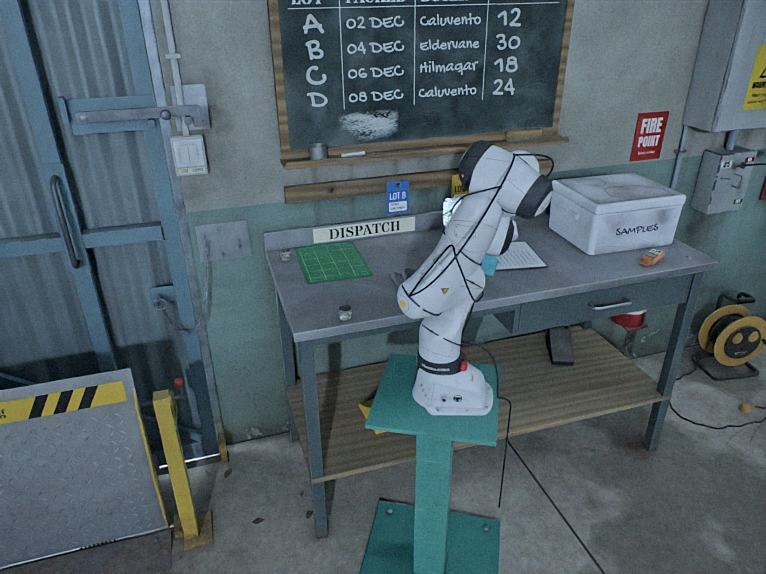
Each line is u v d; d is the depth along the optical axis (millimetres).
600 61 2241
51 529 1943
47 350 2041
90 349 2095
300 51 1882
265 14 1825
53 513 1911
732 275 2988
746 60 2219
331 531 2100
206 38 1805
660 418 2356
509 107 2186
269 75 1906
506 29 2053
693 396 2752
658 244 2131
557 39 2126
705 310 3043
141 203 1912
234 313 2242
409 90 2044
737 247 2909
